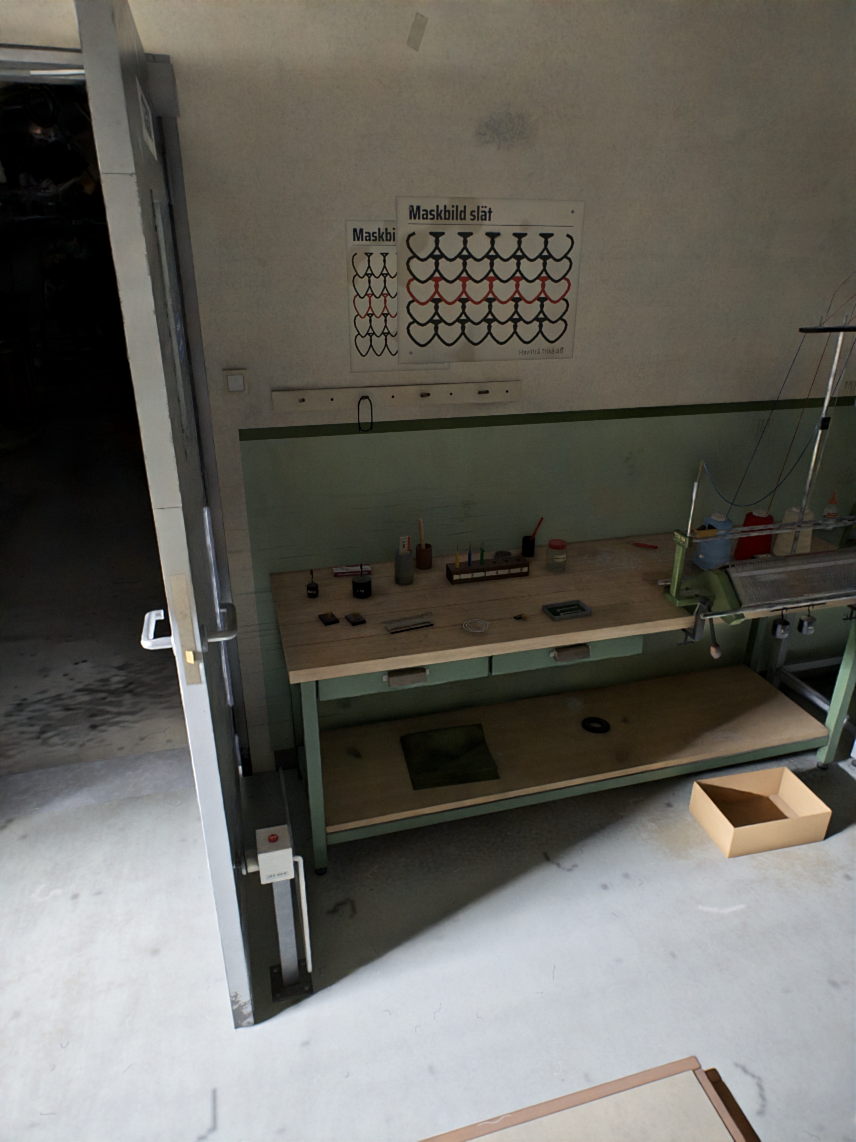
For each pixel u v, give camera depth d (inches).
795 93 84.00
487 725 99.82
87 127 439.97
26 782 98.25
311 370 81.48
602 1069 64.45
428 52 72.47
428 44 72.20
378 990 71.20
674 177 84.02
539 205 80.95
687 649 113.45
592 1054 65.65
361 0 69.29
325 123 72.46
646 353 91.78
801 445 103.97
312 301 78.66
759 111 83.69
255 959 74.23
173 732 108.92
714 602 75.64
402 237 78.39
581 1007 69.72
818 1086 63.22
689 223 86.66
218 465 82.81
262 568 89.11
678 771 94.11
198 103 69.00
